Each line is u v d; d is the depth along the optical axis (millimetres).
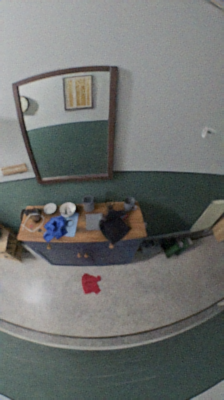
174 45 282
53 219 947
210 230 1847
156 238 1785
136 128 685
